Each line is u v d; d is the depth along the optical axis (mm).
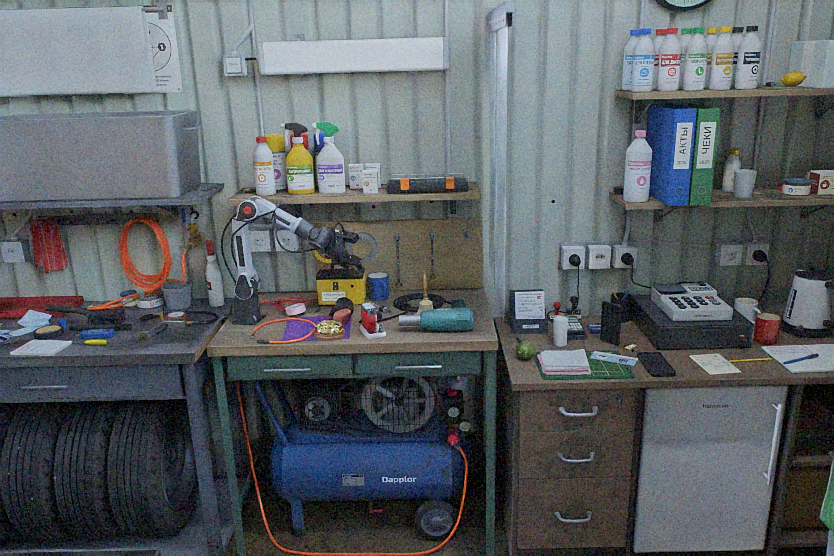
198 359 2352
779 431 2333
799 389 2257
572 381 2225
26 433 2411
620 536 2430
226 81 2523
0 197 2337
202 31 2462
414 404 2562
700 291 2561
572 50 2489
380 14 2454
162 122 2249
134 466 2368
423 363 2278
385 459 2575
